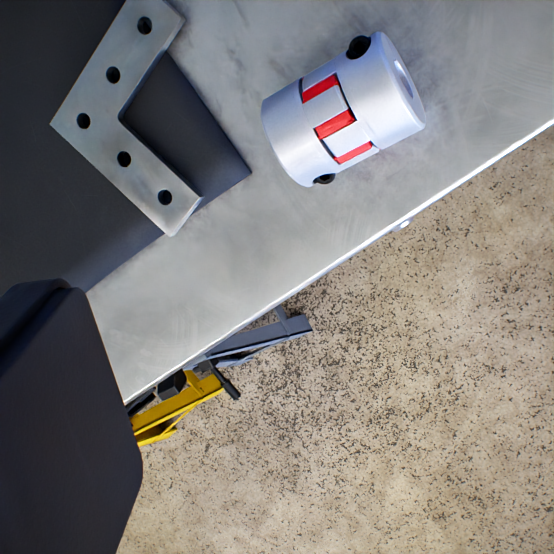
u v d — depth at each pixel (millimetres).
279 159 195
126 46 227
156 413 1150
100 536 76
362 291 1136
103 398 81
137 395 272
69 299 75
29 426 64
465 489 1161
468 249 1058
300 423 1241
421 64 203
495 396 1102
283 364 1223
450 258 1071
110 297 264
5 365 63
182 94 229
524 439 1103
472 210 1042
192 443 1338
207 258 245
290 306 1189
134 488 87
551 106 194
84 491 73
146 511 1422
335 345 1178
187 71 230
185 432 1337
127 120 239
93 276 259
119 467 83
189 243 246
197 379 1242
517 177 1008
